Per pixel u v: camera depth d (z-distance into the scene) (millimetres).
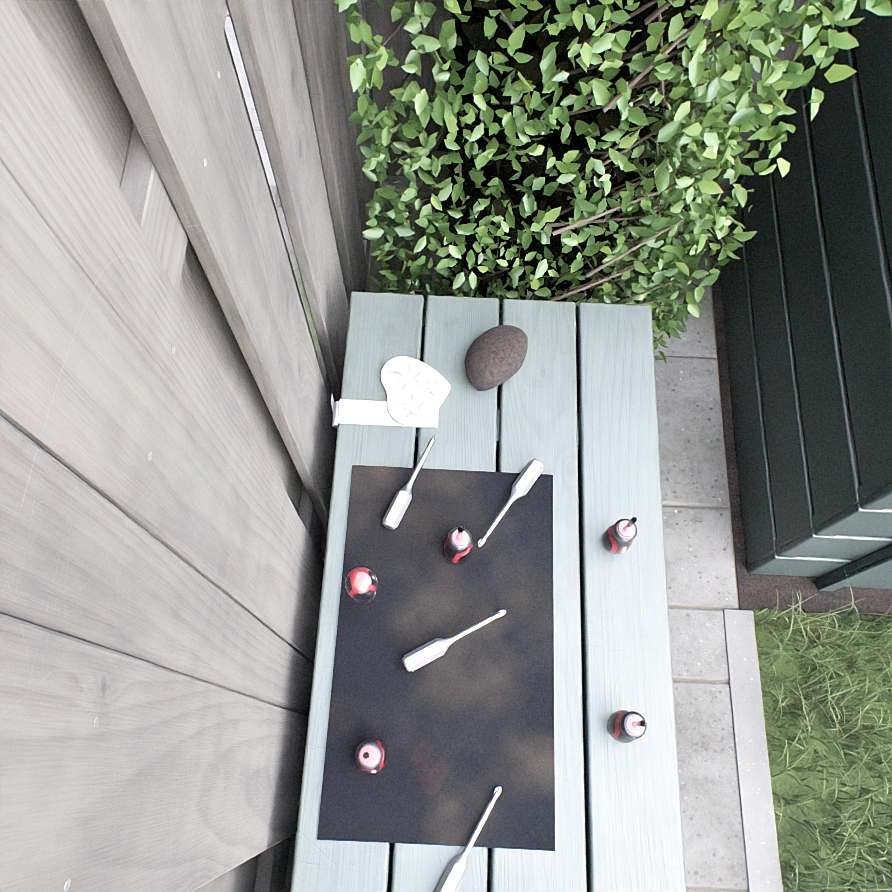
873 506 1008
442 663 869
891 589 1380
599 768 838
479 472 947
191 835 565
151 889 490
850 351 1067
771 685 1316
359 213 1373
